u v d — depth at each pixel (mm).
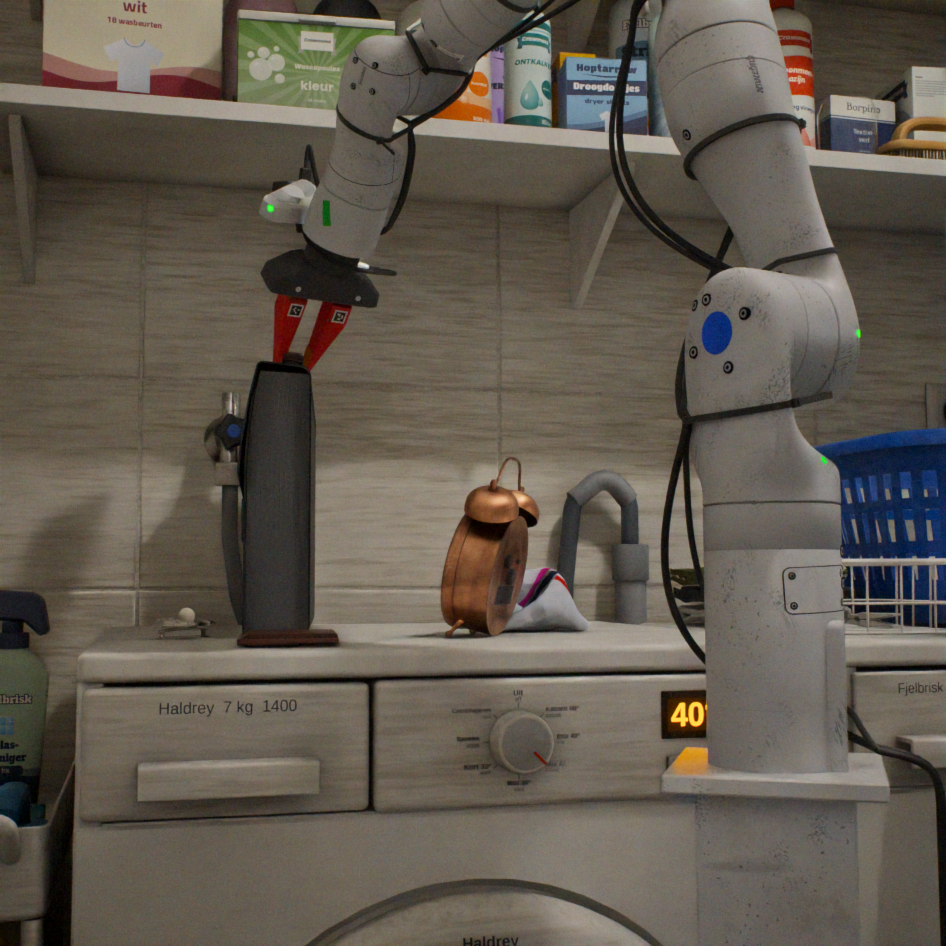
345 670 990
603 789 1028
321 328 1332
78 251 1552
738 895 820
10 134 1352
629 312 1712
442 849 998
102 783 940
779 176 911
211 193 1595
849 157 1531
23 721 1328
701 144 920
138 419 1553
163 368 1564
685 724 1048
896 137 1614
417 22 1170
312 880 973
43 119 1358
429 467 1631
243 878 961
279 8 1540
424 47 1185
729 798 826
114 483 1539
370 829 986
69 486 1527
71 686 1508
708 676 869
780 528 836
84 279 1551
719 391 864
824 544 842
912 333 1810
